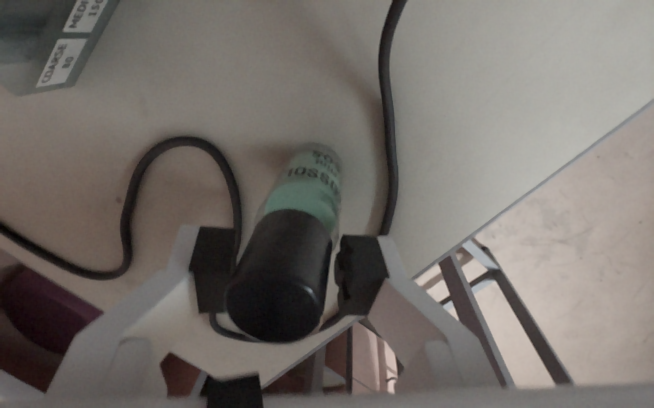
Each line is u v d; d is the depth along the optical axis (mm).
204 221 156
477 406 53
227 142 136
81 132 140
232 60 121
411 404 51
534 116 120
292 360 196
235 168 141
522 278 1179
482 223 142
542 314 1247
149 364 57
